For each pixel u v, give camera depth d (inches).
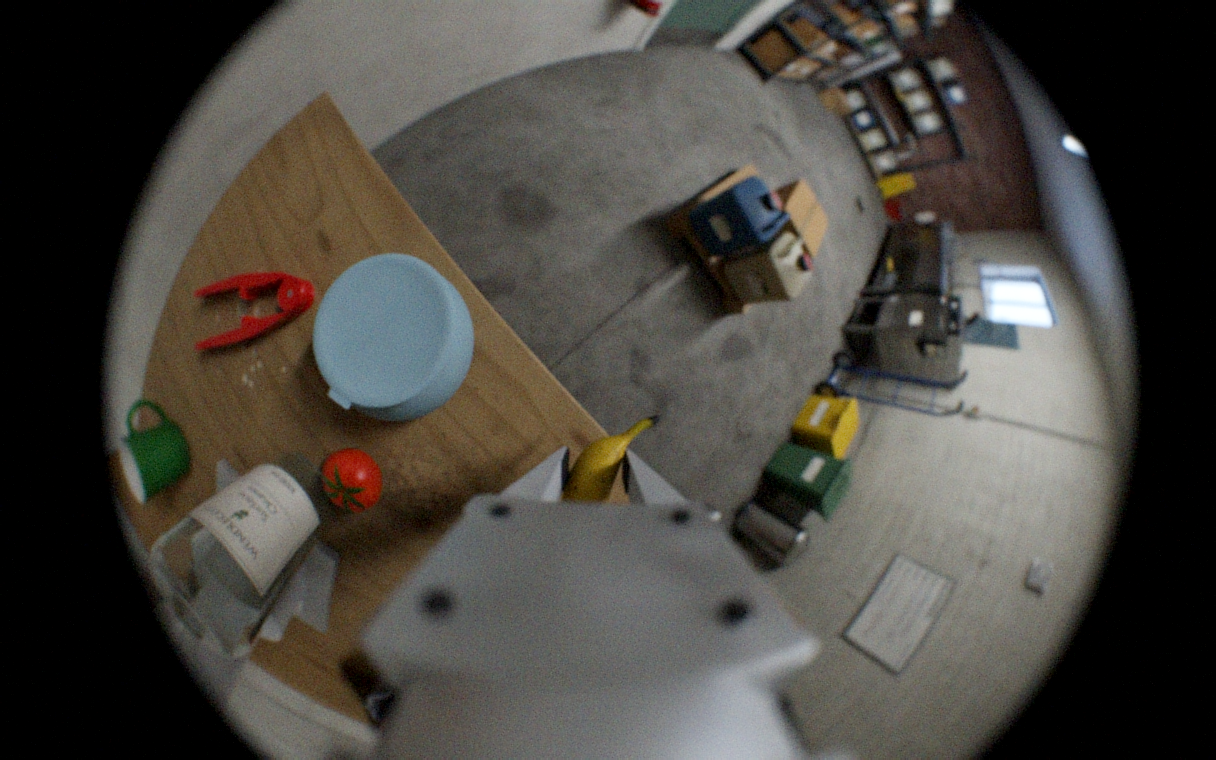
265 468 4.07
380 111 18.32
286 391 5.47
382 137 23.29
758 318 59.32
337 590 6.56
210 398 3.25
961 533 26.85
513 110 31.84
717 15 26.70
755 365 60.97
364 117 16.98
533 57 27.07
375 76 12.06
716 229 39.76
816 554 53.00
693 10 24.31
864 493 54.67
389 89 15.85
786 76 48.97
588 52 31.93
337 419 6.59
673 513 2.81
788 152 58.10
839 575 44.66
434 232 32.49
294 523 4.08
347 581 6.84
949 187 58.35
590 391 46.50
